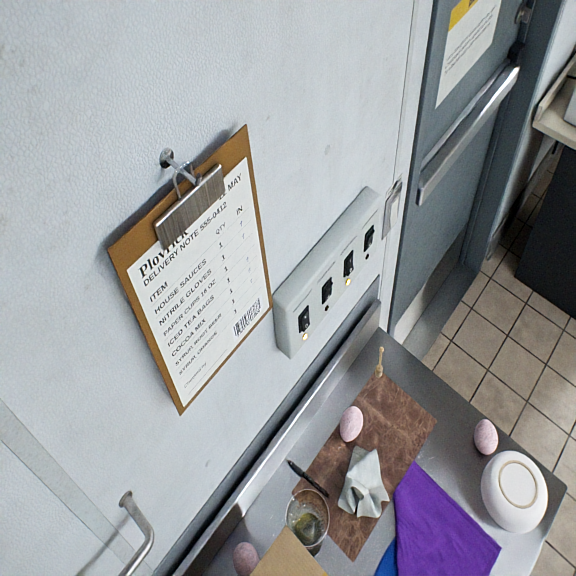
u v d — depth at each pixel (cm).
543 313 255.3
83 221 55.2
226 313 79.5
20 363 56.5
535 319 253.8
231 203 69.6
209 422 98.6
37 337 56.9
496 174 227.1
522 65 193.1
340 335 136.7
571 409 229.6
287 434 125.7
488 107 173.6
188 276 68.5
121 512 86.7
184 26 55.0
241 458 117.8
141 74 53.3
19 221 49.3
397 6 89.2
